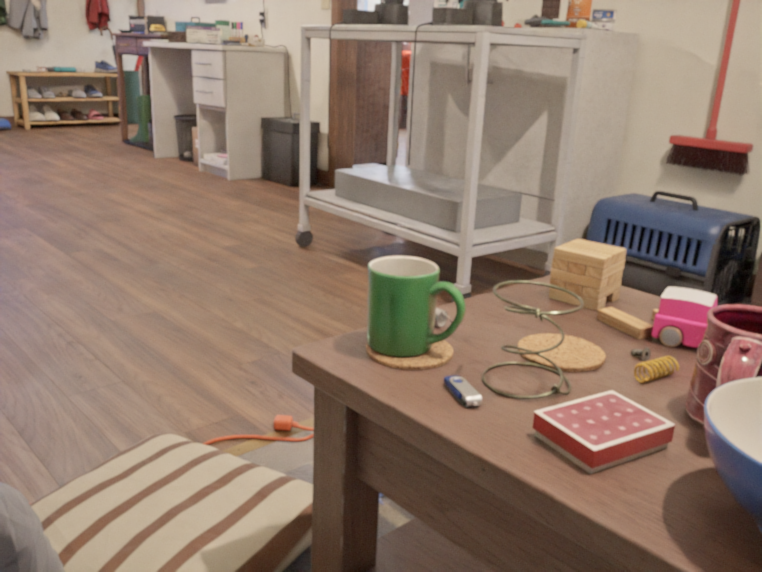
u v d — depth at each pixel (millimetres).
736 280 2475
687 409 703
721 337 655
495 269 2686
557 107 2479
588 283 984
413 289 763
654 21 2577
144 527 987
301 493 1115
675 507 558
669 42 2551
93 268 2490
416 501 759
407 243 2994
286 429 1491
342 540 848
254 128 4213
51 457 1365
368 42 4115
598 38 2443
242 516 1037
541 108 2528
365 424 802
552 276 1017
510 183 2689
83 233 2927
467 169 2087
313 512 882
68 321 2019
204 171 4448
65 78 6452
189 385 1675
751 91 2377
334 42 3888
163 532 978
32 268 2461
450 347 826
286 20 4194
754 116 2384
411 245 2966
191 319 2073
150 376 1711
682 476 600
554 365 762
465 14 2147
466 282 2190
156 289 2309
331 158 4087
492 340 867
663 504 561
